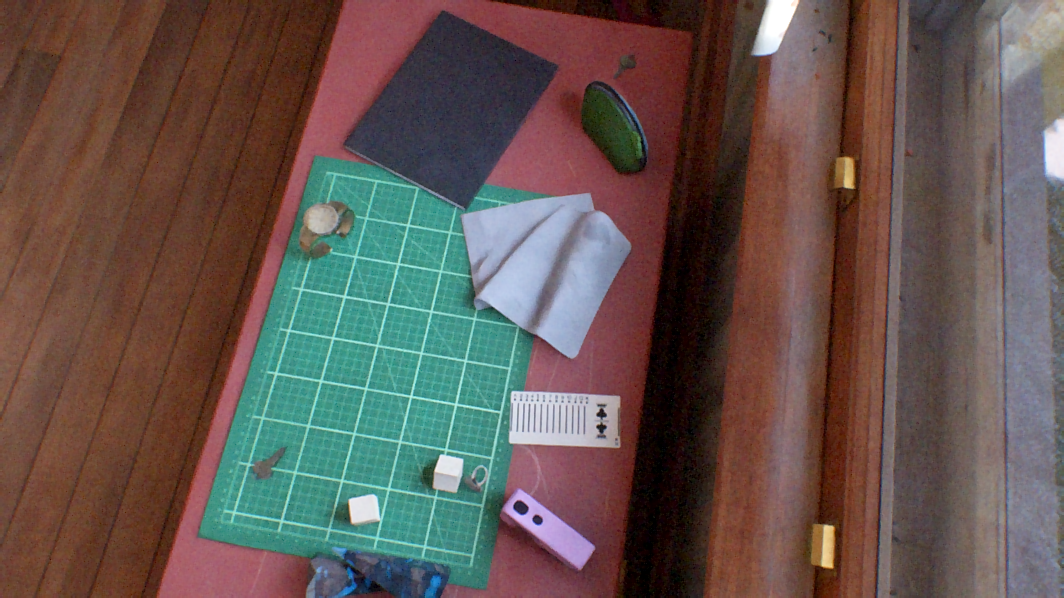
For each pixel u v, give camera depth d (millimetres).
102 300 1485
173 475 1383
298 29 1687
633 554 1342
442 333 926
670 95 1040
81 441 1400
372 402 899
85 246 1519
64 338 1460
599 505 868
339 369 910
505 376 911
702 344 1199
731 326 741
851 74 805
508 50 1046
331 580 802
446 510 861
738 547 665
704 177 1380
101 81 1638
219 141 1597
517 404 899
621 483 876
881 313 666
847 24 839
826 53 827
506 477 874
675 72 1052
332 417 892
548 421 893
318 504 862
